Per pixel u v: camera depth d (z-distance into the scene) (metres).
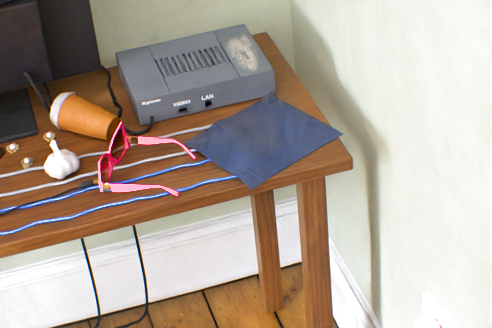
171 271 2.724
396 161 1.992
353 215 2.356
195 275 2.753
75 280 2.652
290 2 2.429
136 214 1.894
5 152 2.073
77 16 2.080
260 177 1.936
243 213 2.707
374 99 2.028
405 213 2.013
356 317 2.447
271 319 2.679
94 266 2.641
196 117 2.112
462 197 1.721
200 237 2.690
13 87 2.088
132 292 2.724
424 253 1.963
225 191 1.923
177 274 2.734
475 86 1.568
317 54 2.323
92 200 1.928
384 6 1.853
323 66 2.302
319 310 2.205
